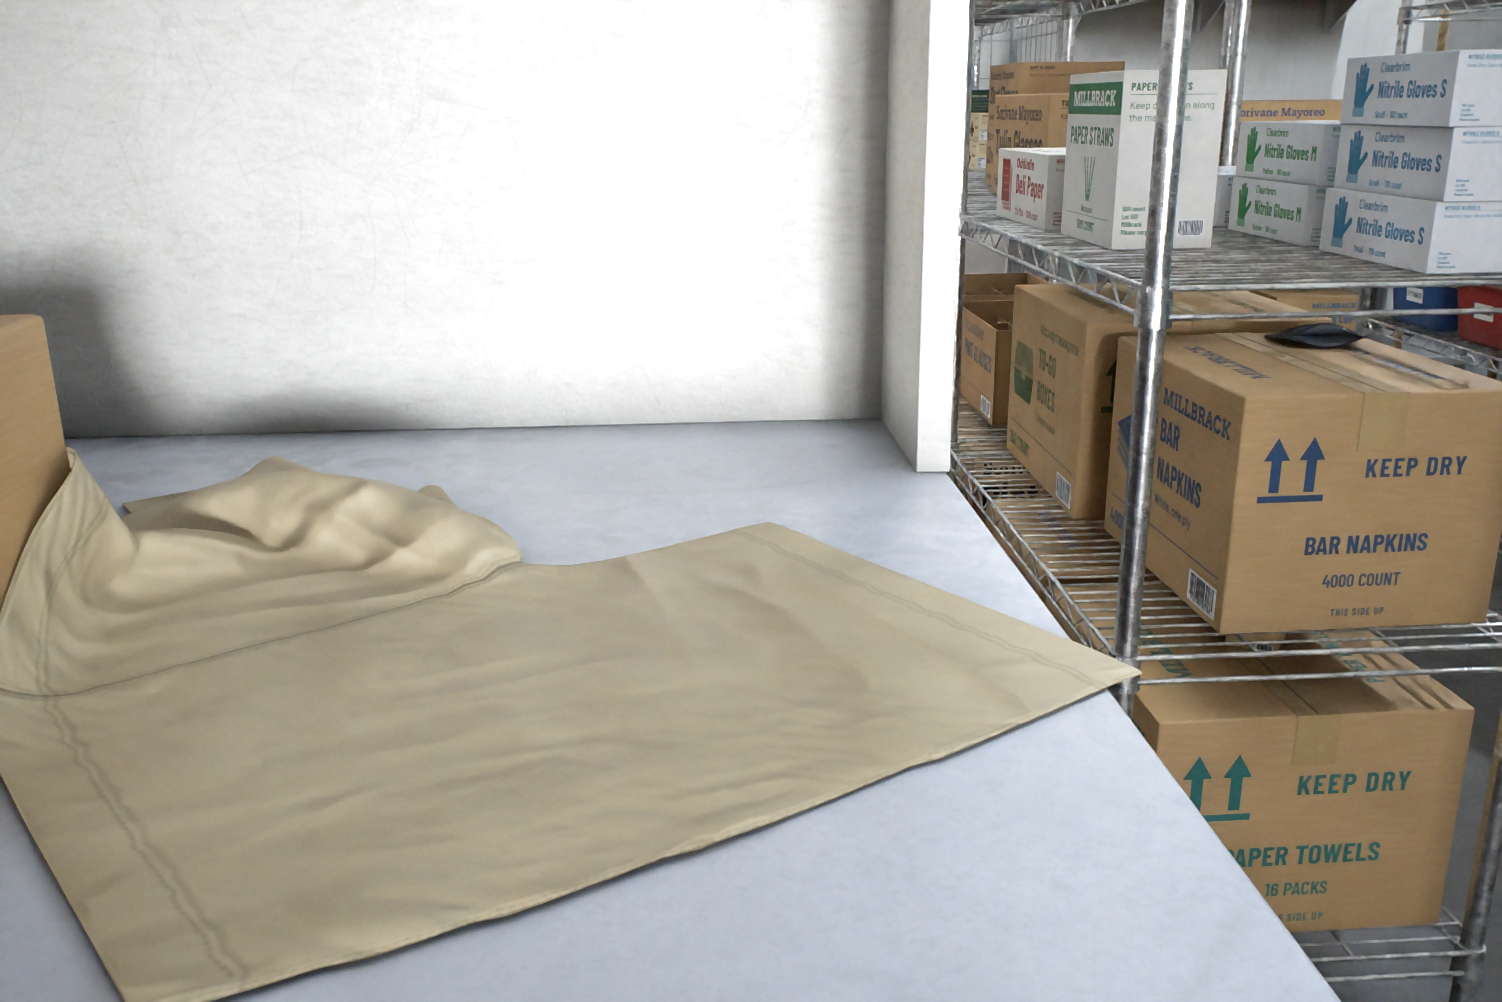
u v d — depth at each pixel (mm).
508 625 477
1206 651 1570
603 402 780
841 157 745
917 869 327
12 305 743
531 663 443
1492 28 5818
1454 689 2502
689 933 302
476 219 744
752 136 739
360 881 319
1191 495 1427
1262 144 1624
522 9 712
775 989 283
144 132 719
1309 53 4737
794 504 626
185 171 726
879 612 486
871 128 742
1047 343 1852
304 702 415
